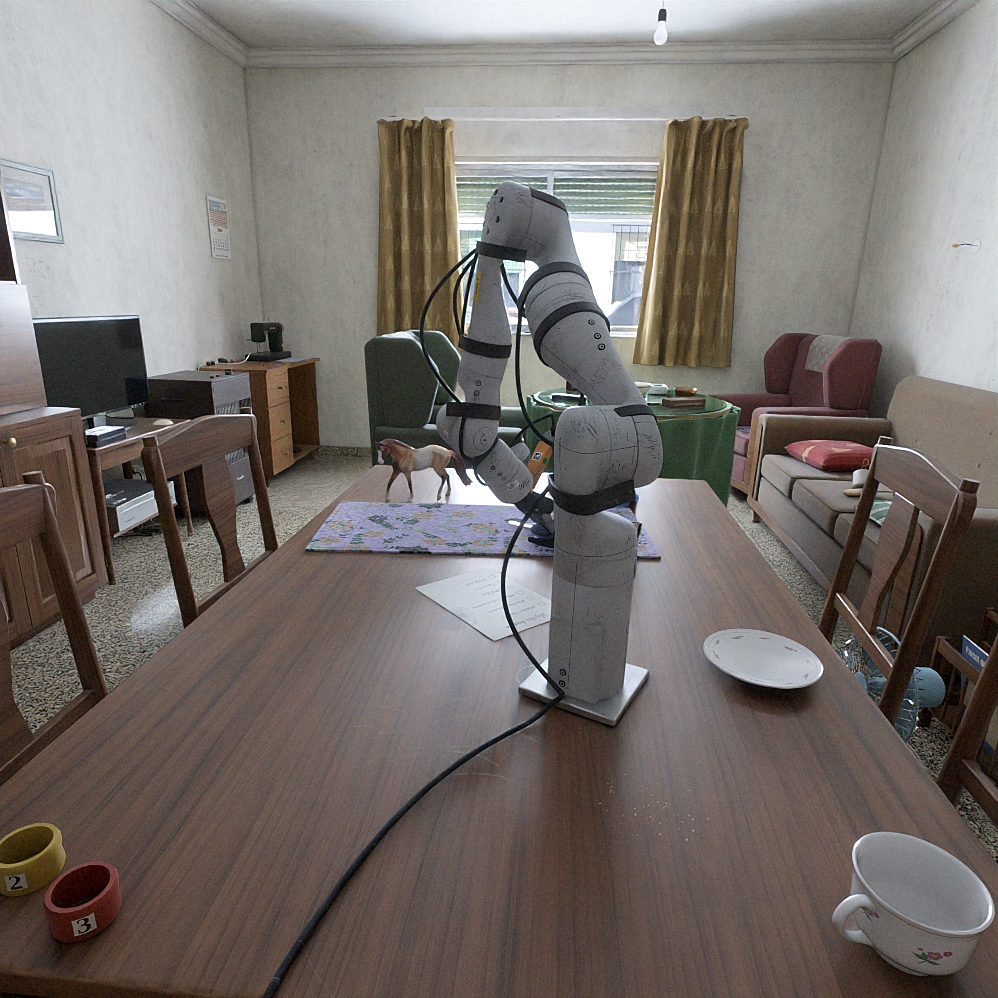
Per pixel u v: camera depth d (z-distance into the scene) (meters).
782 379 4.442
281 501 3.990
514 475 1.106
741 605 1.024
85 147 3.046
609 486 0.696
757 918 0.503
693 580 1.112
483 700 0.767
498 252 0.913
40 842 0.542
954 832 0.590
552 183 4.517
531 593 1.047
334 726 0.715
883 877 0.512
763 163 4.283
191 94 3.860
